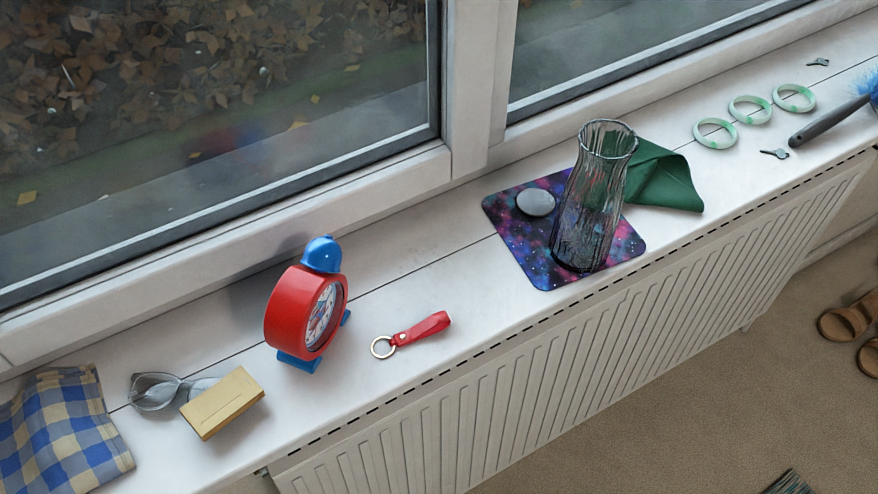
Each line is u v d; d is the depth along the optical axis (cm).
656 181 97.1
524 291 86.0
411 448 103.0
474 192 96.9
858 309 182.9
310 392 77.2
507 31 80.6
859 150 104.3
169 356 80.3
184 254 77.0
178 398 76.8
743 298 144.2
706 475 156.2
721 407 166.8
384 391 77.3
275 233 81.0
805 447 160.3
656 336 130.5
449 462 118.5
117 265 75.8
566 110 99.9
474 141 88.5
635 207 94.9
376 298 85.4
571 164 100.4
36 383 75.1
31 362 78.1
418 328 81.3
